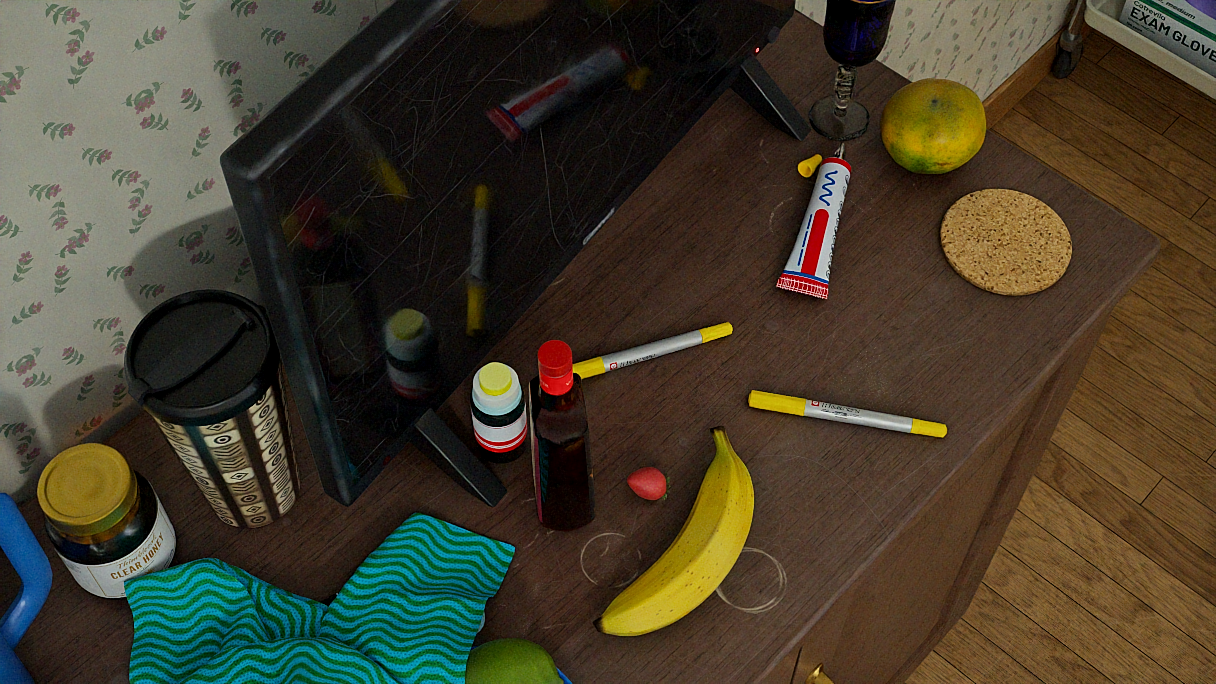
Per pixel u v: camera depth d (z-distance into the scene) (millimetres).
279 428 939
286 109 730
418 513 1012
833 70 1255
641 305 1120
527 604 986
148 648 960
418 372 967
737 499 992
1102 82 2344
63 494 919
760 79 1197
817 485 1036
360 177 789
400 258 870
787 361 1093
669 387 1080
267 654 914
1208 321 2090
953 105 1143
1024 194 1173
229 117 992
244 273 1105
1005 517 1492
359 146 773
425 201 862
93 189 936
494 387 973
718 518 979
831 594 990
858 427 1062
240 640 941
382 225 834
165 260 1029
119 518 921
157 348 897
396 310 898
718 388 1079
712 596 989
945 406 1072
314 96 735
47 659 962
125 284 1012
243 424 896
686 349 1098
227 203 1043
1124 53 2379
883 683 1546
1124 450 1973
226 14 934
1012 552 1891
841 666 1282
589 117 995
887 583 1188
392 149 802
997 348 1099
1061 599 1855
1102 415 2003
